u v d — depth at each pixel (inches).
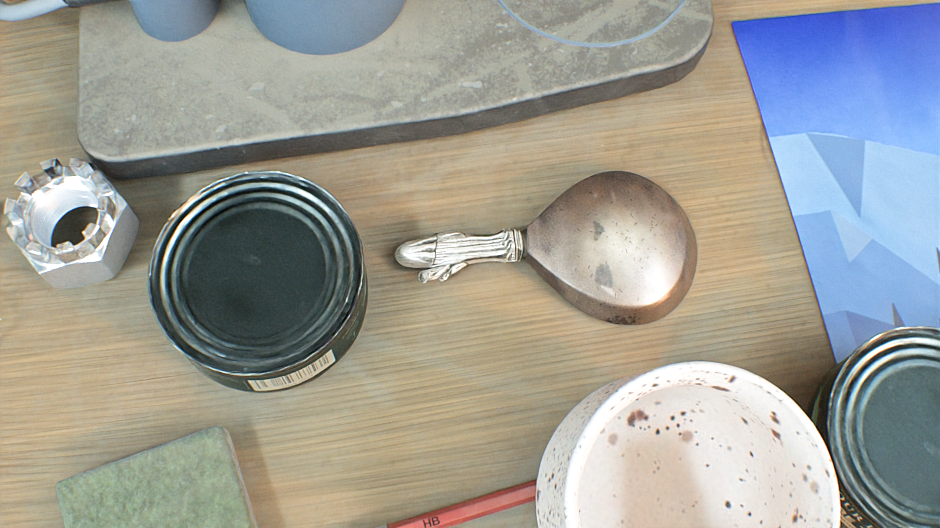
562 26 16.50
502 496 14.25
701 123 17.01
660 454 14.22
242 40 16.30
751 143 16.88
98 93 15.87
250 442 14.77
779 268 16.00
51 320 15.44
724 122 17.03
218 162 15.99
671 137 16.89
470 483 14.60
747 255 16.08
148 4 15.29
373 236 16.09
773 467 13.11
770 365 15.37
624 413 14.15
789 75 17.38
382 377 15.19
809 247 16.09
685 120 17.03
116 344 15.31
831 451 13.48
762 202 16.45
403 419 14.95
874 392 13.95
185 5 15.53
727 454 14.08
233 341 14.14
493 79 16.07
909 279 15.91
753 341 15.51
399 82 16.02
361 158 16.63
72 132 16.75
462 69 16.14
